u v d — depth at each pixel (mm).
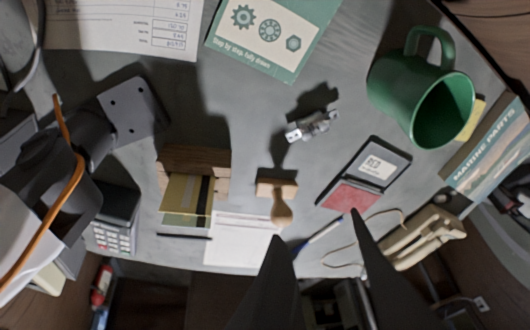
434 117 198
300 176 317
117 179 297
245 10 173
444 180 323
